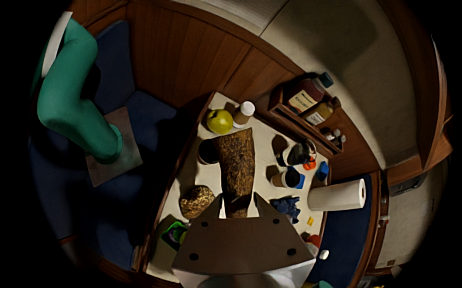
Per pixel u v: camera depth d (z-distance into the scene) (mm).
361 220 584
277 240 79
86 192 313
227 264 57
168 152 667
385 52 180
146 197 487
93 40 94
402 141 374
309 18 228
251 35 318
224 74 466
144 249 617
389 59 186
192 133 419
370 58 228
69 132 93
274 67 391
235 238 85
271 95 477
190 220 126
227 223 107
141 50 419
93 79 270
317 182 632
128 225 382
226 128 431
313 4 191
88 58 97
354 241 519
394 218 574
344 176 909
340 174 893
